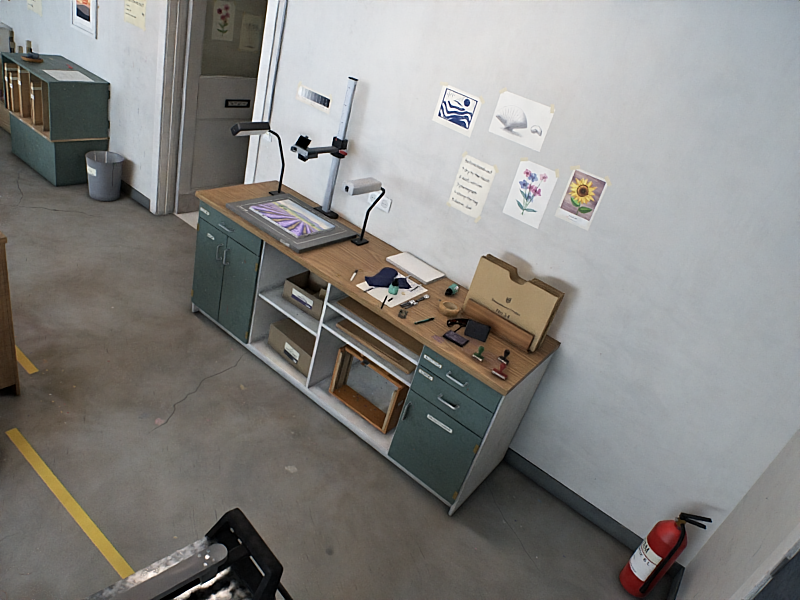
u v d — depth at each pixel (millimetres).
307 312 3260
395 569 2526
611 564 2865
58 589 2073
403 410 2838
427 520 2808
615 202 2572
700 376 2554
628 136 2464
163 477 2617
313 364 3190
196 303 3686
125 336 3389
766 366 2381
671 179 2408
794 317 2272
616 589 2738
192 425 2935
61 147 4662
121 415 2864
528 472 3244
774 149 2162
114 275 3898
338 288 2847
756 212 2255
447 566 2609
